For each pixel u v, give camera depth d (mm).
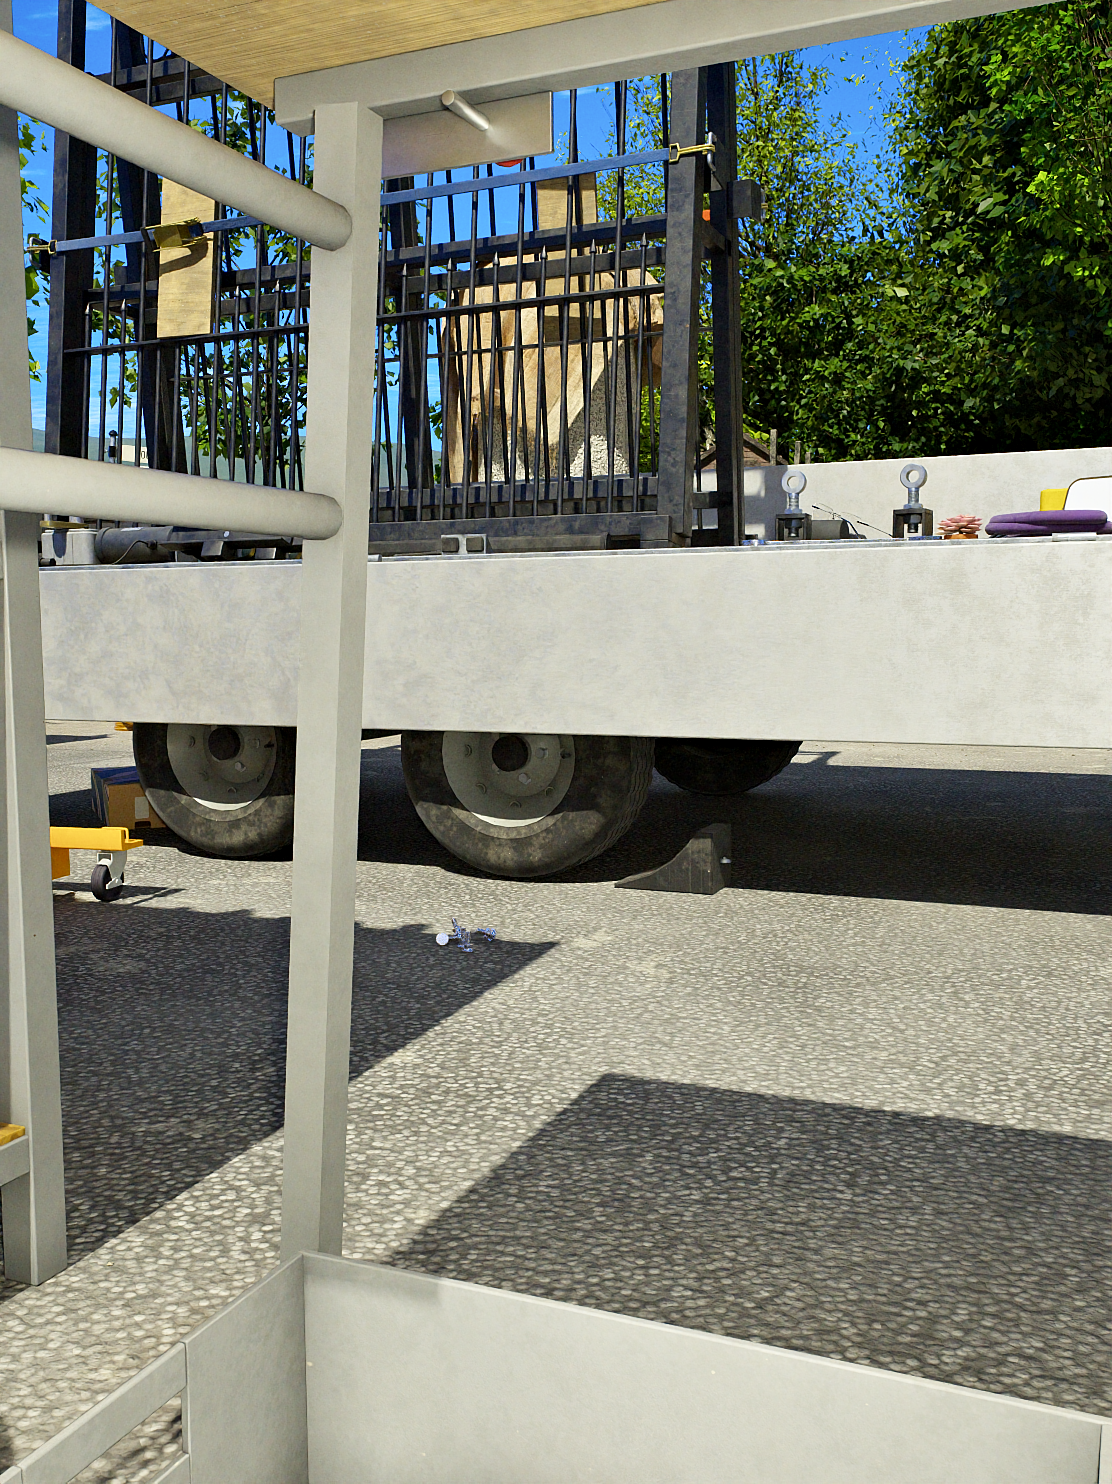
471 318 2981
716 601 2177
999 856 2737
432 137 738
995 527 2325
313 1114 746
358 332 702
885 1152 1226
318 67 740
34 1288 989
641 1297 967
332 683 717
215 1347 649
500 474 7672
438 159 738
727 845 2449
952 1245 1044
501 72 699
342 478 704
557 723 2299
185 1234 1073
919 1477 594
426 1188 1155
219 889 2462
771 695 2150
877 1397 598
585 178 3266
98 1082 1431
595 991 1764
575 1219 1093
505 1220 1093
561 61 686
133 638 2647
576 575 2271
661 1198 1132
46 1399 848
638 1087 1400
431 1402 692
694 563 2189
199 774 2799
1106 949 1967
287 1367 705
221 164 592
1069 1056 1490
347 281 692
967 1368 874
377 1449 707
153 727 2787
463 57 706
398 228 3368
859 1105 1344
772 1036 1568
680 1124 1297
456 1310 681
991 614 2012
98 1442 577
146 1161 1220
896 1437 596
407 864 2700
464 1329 680
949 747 5045
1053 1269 1005
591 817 2412
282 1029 1611
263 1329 684
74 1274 1010
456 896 2381
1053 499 2541
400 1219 1096
